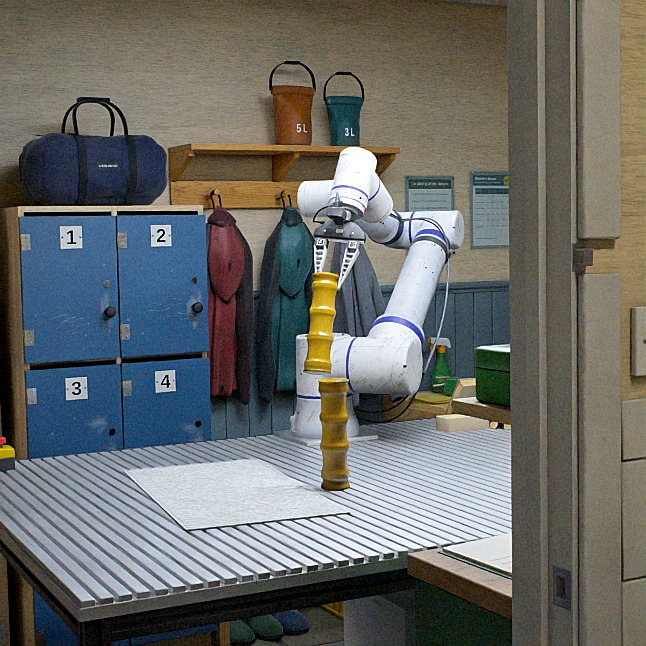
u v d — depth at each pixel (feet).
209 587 6.628
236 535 7.616
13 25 13.299
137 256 12.679
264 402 15.028
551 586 4.900
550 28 4.721
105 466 10.018
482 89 16.386
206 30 14.401
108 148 12.737
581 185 4.648
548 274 4.812
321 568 6.965
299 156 15.097
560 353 4.772
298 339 11.066
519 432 5.034
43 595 7.172
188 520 7.988
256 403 14.976
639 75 4.801
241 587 6.712
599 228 4.686
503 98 16.564
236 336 14.512
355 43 15.393
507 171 16.666
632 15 4.766
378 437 11.178
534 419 4.878
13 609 13.200
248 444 11.020
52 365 13.606
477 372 6.037
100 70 13.803
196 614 6.669
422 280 11.510
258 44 14.740
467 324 16.456
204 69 14.417
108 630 6.408
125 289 12.635
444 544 7.313
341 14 15.272
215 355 14.275
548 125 4.763
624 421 4.838
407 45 15.770
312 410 10.990
